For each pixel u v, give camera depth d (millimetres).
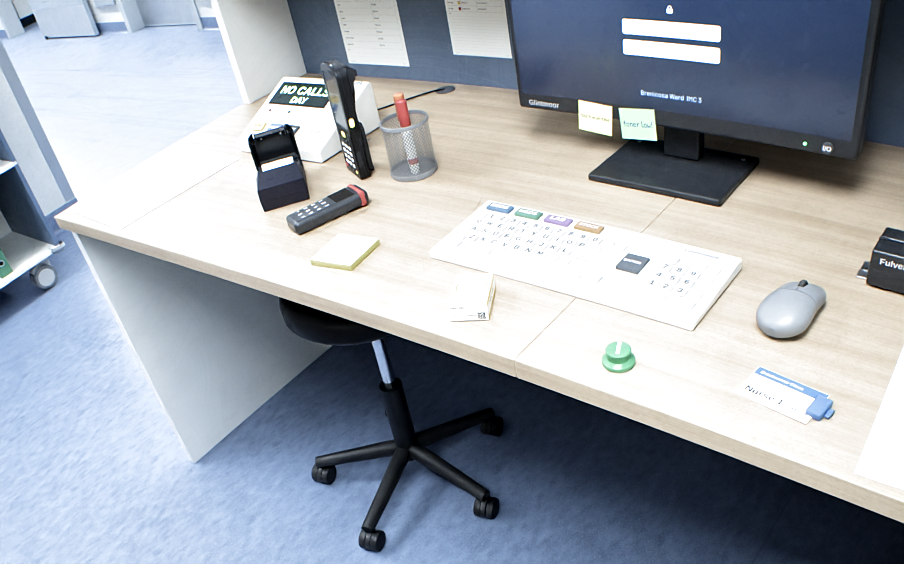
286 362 2198
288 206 1326
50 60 6269
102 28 6521
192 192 1463
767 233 1012
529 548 1675
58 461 2201
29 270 2957
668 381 847
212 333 1960
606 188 1168
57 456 2219
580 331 934
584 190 1175
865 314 864
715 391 823
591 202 1145
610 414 1904
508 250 1063
